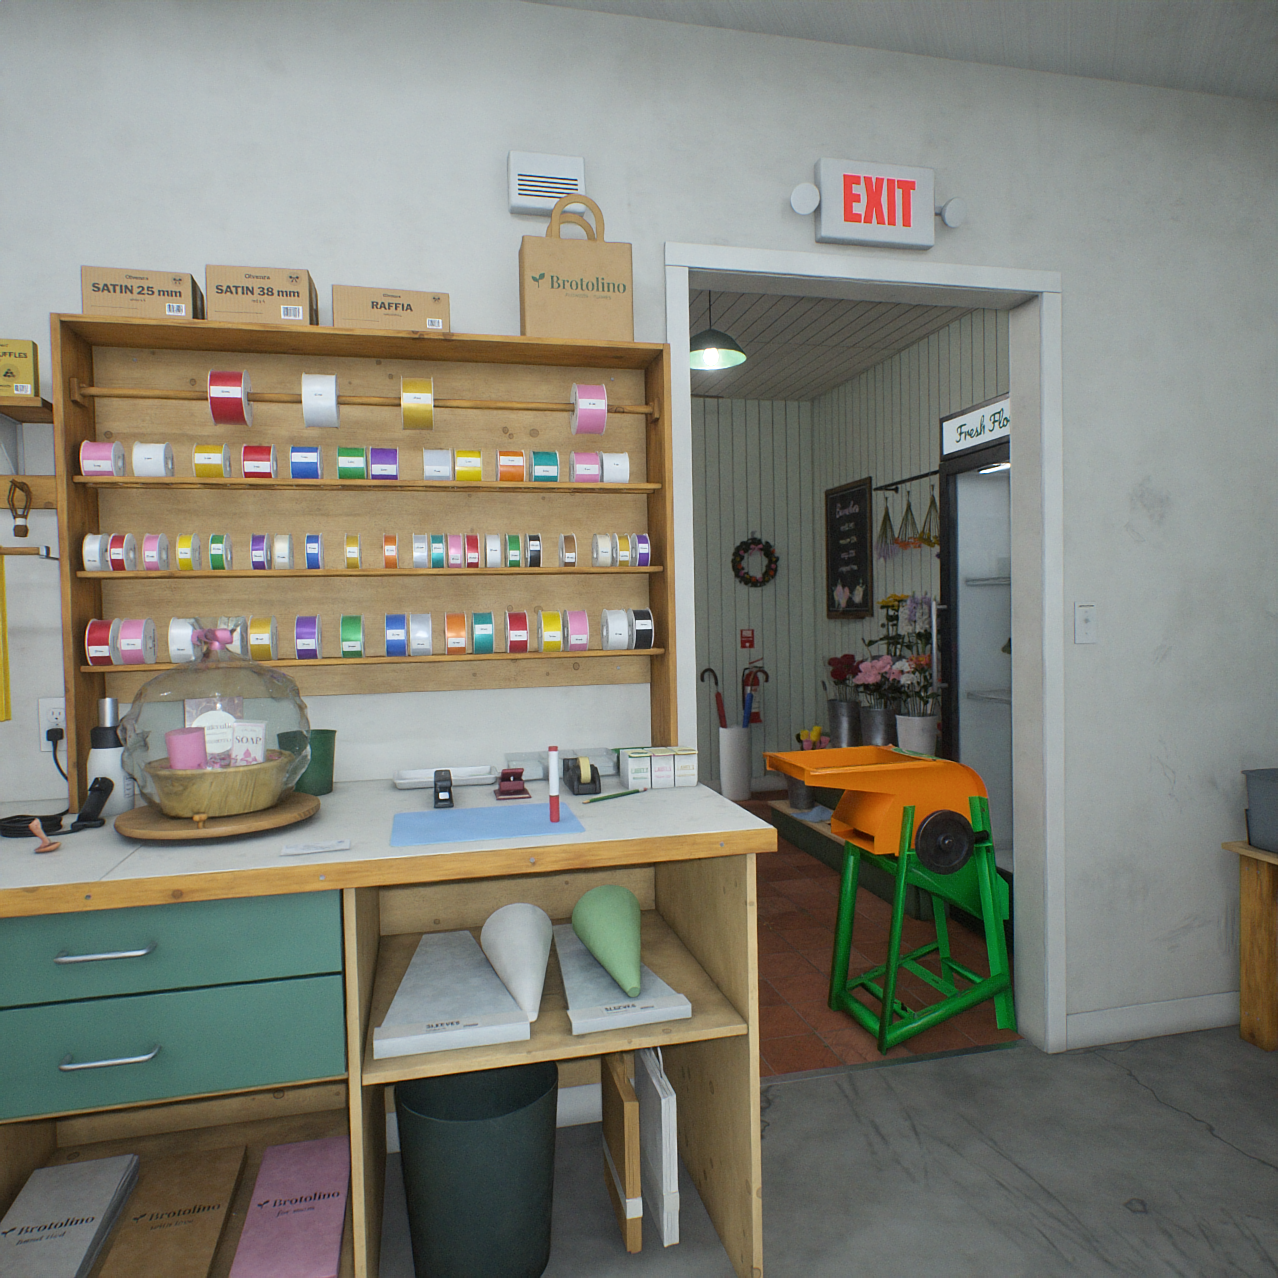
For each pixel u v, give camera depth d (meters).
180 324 1.805
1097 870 2.556
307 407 1.887
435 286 2.100
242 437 1.998
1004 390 4.208
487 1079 1.896
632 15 2.188
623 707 2.228
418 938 2.063
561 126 2.158
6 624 1.784
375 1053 1.499
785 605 6.272
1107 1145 2.088
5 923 1.309
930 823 2.510
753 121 2.268
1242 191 2.613
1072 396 2.499
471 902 2.134
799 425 6.264
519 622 2.006
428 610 2.099
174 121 1.966
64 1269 1.498
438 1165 1.611
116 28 1.935
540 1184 1.683
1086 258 2.499
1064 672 2.515
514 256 2.140
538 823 1.608
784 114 2.286
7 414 1.829
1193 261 2.580
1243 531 2.643
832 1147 2.102
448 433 2.100
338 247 2.049
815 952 3.302
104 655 1.815
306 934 1.405
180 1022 1.366
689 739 2.252
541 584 2.158
